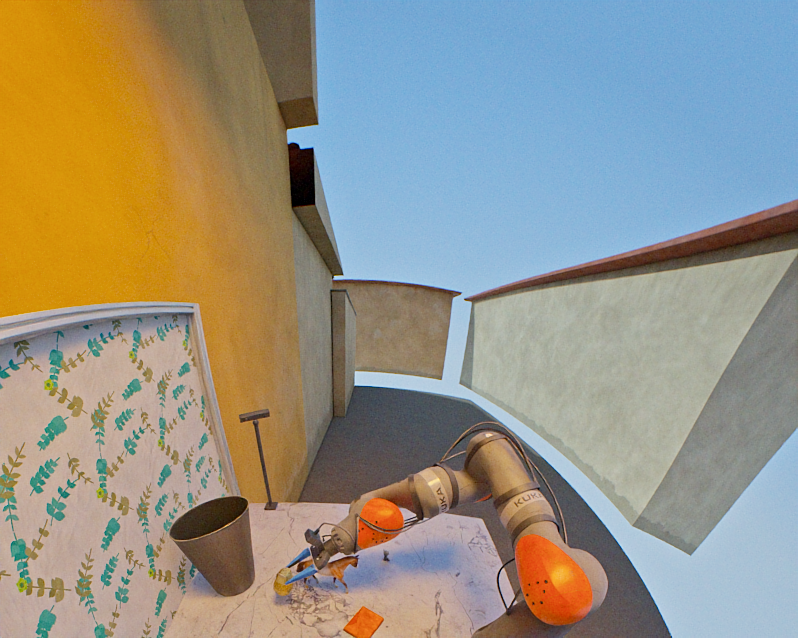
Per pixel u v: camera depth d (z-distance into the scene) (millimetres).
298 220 809
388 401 6096
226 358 913
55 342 194
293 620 874
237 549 792
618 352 1854
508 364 5970
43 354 186
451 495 638
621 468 2969
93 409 381
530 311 3668
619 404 2456
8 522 266
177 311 436
